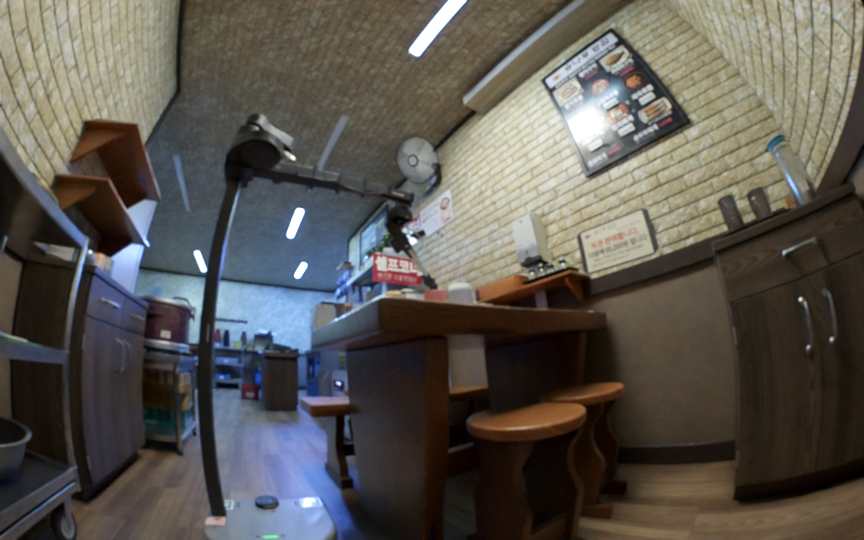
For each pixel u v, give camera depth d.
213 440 0.514
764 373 0.360
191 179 2.540
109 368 0.657
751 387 0.385
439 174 2.472
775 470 0.231
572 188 1.391
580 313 0.975
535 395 1.179
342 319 0.754
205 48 1.219
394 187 3.249
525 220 1.515
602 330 1.174
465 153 2.230
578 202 1.355
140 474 0.665
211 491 0.457
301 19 1.246
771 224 0.377
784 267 0.345
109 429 0.565
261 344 6.038
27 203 0.199
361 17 1.312
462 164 2.248
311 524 0.508
